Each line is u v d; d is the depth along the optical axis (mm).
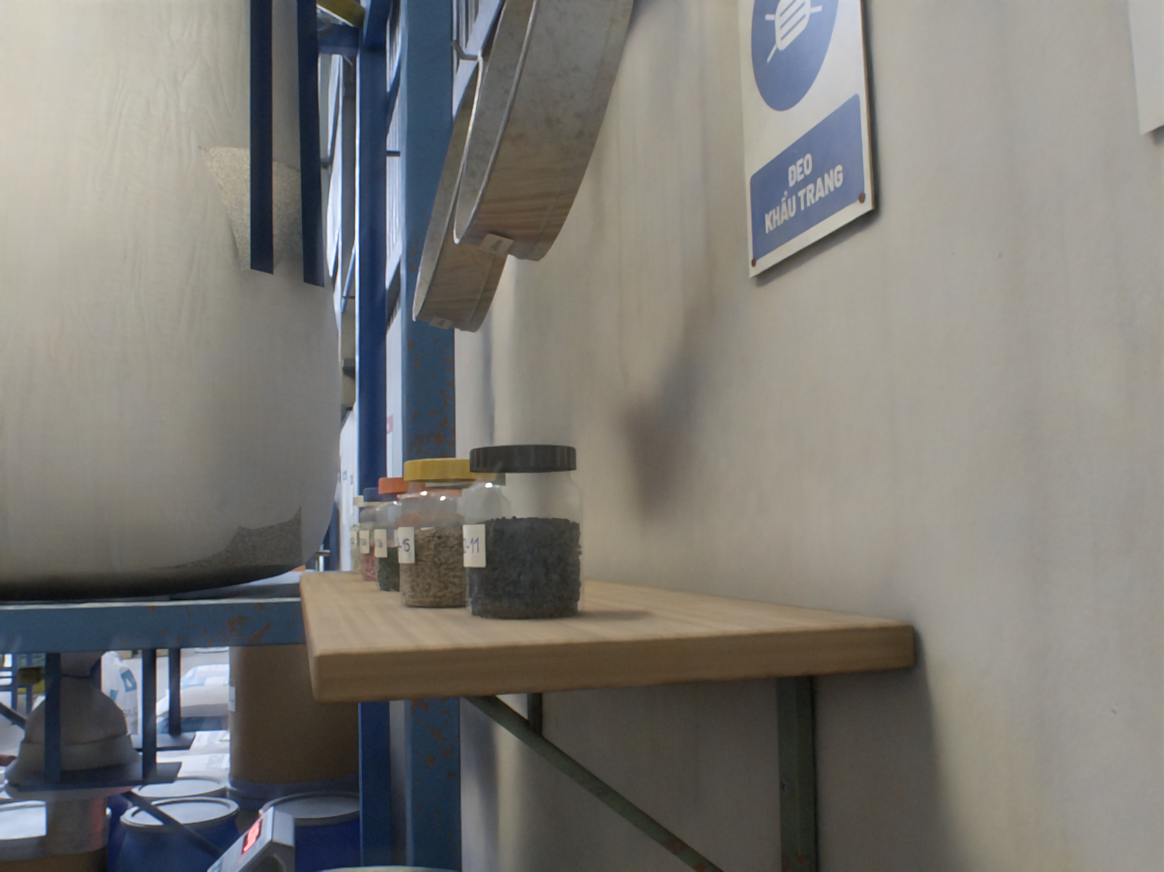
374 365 2636
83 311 1542
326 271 1885
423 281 1349
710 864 584
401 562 675
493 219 856
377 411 2628
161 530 1574
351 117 5290
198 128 1677
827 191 578
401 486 864
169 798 3116
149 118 1642
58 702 1723
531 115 786
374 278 2654
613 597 729
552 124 791
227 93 1720
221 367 1619
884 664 492
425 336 1525
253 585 2208
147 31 1676
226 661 11722
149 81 1660
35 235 1542
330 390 1853
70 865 2532
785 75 627
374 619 580
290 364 1738
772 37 644
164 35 1685
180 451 1575
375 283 2654
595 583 927
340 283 5210
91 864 2588
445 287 1151
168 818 2448
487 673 446
